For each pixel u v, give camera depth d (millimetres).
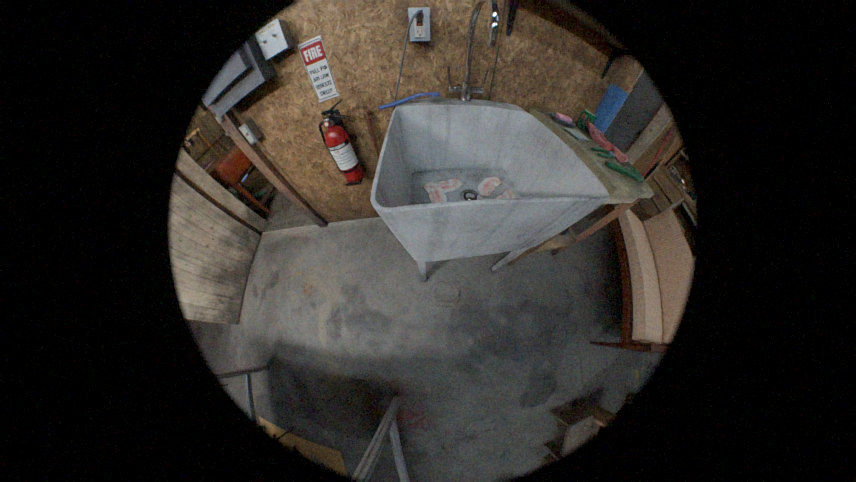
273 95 301
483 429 435
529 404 491
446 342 766
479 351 727
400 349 742
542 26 194
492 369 659
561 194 389
